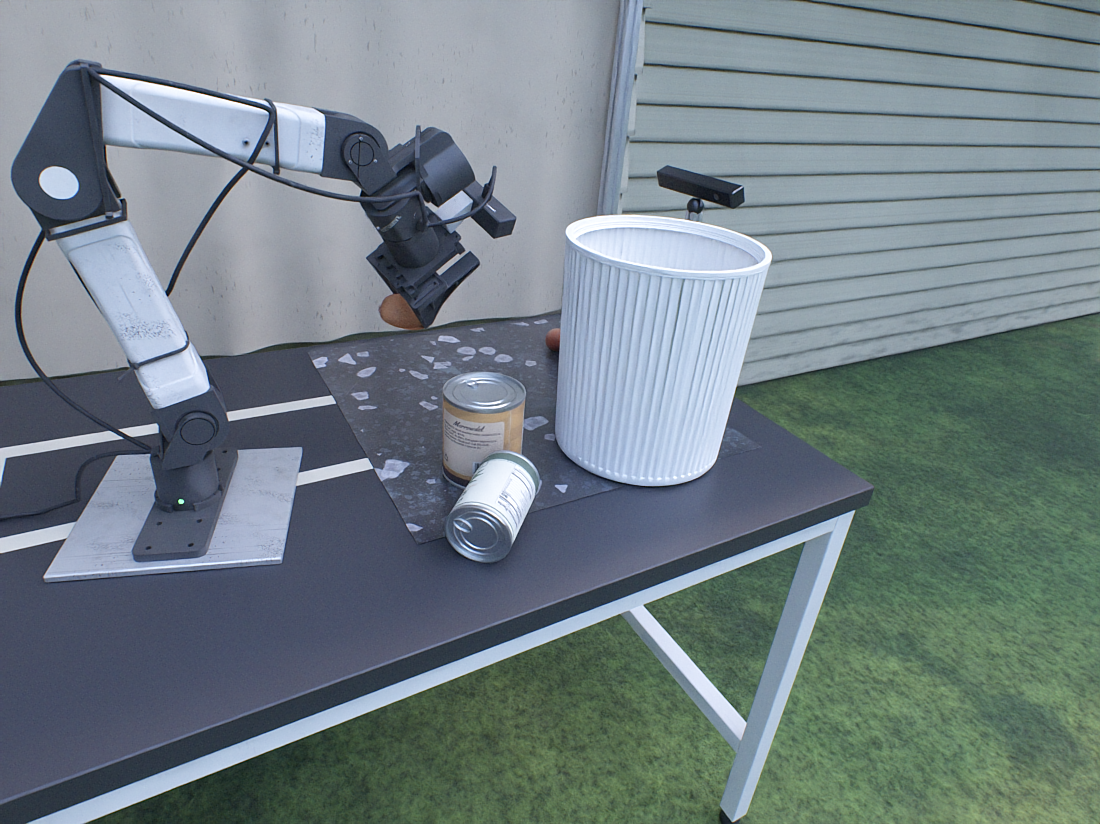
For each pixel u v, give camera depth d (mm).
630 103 1278
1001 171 3314
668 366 816
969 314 3753
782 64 2394
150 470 839
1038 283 3968
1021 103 3143
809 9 2353
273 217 1106
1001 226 3520
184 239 1048
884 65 2630
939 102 2872
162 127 597
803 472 976
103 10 886
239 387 1057
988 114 3055
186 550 708
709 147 2413
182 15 922
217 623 652
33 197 561
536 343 1297
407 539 780
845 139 2701
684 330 793
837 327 3242
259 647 632
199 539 724
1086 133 3510
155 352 678
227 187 648
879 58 2605
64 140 554
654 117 2249
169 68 942
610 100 1281
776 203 2675
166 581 694
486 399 843
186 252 673
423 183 727
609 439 883
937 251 3351
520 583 733
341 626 662
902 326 3491
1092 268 4219
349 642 645
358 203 1167
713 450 935
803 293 3007
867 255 3108
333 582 712
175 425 712
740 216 2627
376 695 656
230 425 959
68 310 1010
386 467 899
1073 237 3930
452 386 865
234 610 668
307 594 694
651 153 2306
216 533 749
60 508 777
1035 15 2918
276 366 1128
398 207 720
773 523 865
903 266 3262
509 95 1202
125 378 1052
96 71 540
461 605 698
